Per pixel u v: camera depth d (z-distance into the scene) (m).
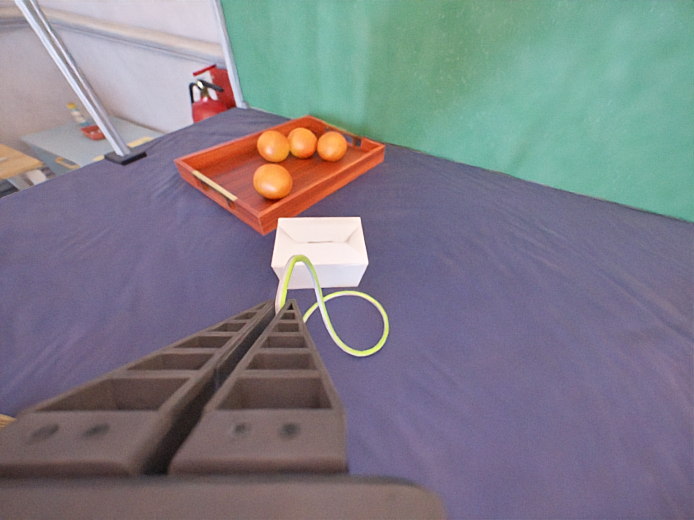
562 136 0.567
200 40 0.933
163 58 1.069
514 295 0.400
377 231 0.480
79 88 0.478
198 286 0.372
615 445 0.274
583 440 0.275
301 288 0.382
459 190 0.597
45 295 0.346
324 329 0.340
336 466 0.051
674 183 0.540
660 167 0.534
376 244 0.456
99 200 0.486
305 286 0.377
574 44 0.473
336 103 0.732
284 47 0.688
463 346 0.337
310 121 0.736
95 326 0.322
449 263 0.437
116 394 0.075
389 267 0.421
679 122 0.483
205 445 0.052
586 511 0.237
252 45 0.723
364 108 0.713
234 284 0.378
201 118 0.932
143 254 0.405
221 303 0.356
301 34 0.655
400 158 0.686
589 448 0.270
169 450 0.061
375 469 0.246
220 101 0.969
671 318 0.391
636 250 0.493
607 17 0.434
